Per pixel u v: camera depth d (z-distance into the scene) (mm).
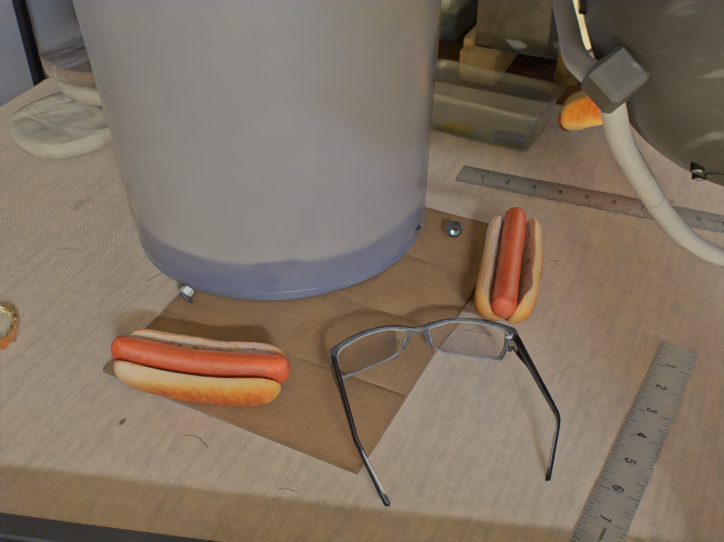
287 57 548
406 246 720
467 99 963
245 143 585
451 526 516
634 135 894
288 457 561
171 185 627
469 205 793
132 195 684
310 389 602
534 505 527
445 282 695
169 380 573
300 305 675
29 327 667
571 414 586
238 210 622
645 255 729
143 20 542
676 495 531
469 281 696
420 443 568
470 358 632
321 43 549
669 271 711
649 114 232
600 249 736
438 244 737
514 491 536
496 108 945
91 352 643
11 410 597
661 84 220
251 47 540
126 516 525
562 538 508
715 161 228
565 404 594
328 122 588
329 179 617
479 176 830
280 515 525
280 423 578
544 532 511
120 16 550
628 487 535
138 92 585
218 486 543
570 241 746
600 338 647
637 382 609
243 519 523
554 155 863
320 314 666
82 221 782
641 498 529
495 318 643
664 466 549
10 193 822
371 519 521
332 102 579
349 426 537
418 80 630
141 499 535
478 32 994
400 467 553
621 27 225
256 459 560
